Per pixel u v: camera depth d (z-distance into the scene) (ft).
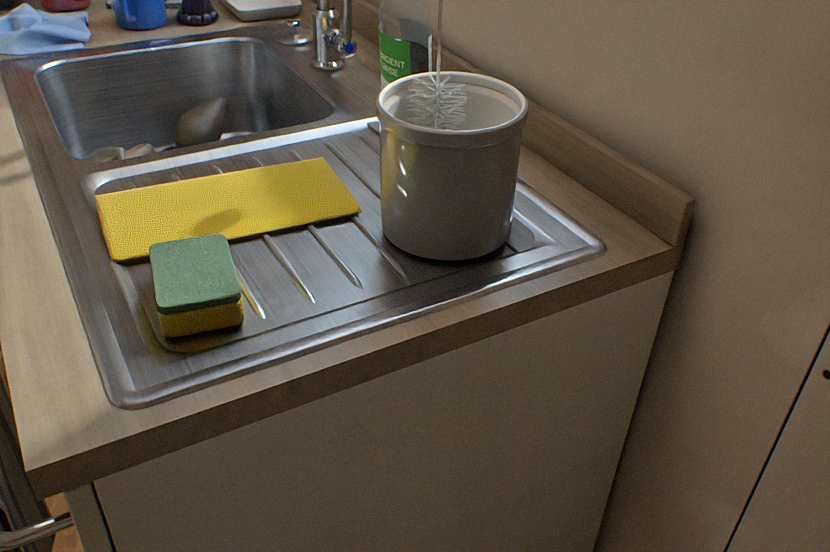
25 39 3.520
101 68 3.547
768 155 2.082
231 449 1.855
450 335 2.044
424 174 2.104
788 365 2.213
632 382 2.705
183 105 3.820
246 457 1.898
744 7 2.025
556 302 2.209
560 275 2.224
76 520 1.731
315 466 2.055
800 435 2.243
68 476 1.643
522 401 2.405
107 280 2.112
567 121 2.787
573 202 2.577
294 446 1.967
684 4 2.192
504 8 2.935
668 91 2.330
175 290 1.938
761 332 2.266
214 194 2.499
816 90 1.910
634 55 2.413
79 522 1.739
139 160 2.695
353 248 2.324
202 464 1.832
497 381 2.276
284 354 1.883
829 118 1.900
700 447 2.633
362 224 2.422
